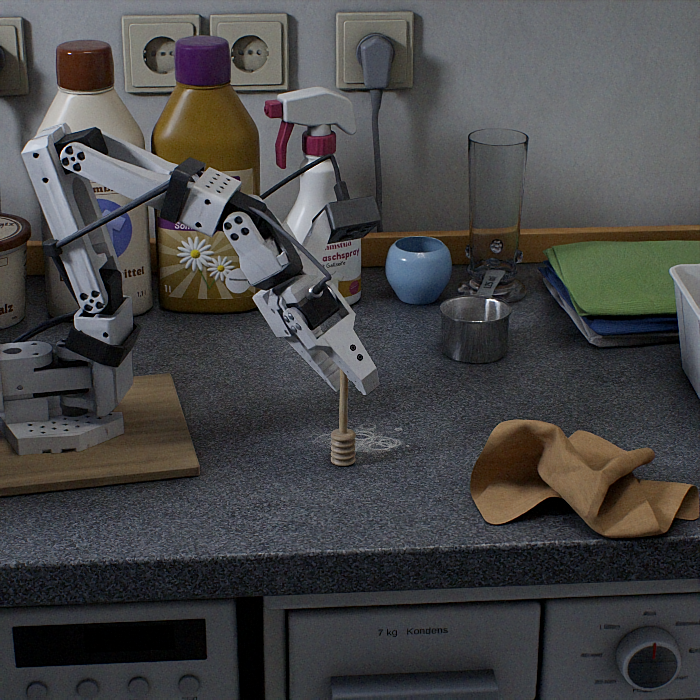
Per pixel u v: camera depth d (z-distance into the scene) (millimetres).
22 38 1654
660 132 1757
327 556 1196
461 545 1204
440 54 1702
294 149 1732
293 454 1335
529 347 1537
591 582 1224
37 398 1325
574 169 1766
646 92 1737
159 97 1697
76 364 1322
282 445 1350
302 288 1243
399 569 1205
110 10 1656
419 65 1705
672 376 1478
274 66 1684
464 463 1322
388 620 1264
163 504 1258
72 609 1262
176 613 1270
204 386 1455
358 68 1692
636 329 1527
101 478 1280
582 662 1295
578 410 1413
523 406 1419
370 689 1265
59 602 1193
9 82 1669
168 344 1541
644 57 1721
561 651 1289
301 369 1489
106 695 1295
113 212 1239
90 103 1509
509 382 1465
